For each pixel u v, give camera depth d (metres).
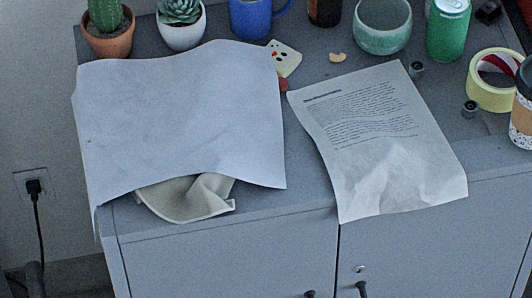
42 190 2.240
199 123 1.700
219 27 1.877
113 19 1.758
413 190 1.676
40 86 2.001
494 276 1.975
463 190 1.693
